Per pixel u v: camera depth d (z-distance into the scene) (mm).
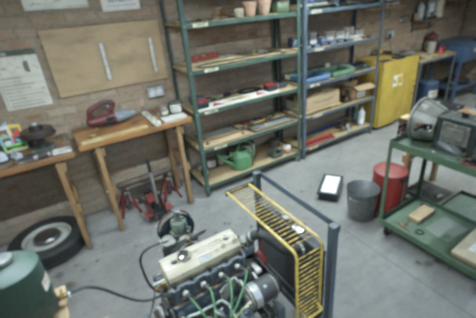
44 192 2755
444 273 2152
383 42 4466
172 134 3218
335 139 3949
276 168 3609
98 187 2995
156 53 2842
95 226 2878
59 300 1121
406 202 2612
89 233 2794
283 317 1319
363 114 4172
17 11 2255
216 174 3334
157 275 1220
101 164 2497
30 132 2243
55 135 2587
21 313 988
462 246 2115
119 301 2128
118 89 2792
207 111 2852
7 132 2466
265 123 3420
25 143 2363
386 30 4413
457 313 1889
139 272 2347
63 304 1155
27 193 2687
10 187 2605
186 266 1165
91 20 2509
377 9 3923
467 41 4897
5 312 967
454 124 1930
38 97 2488
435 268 2194
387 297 2015
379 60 4031
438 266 2208
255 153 3713
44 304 1041
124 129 2600
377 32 4331
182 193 3275
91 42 2542
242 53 3256
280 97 3773
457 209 2738
